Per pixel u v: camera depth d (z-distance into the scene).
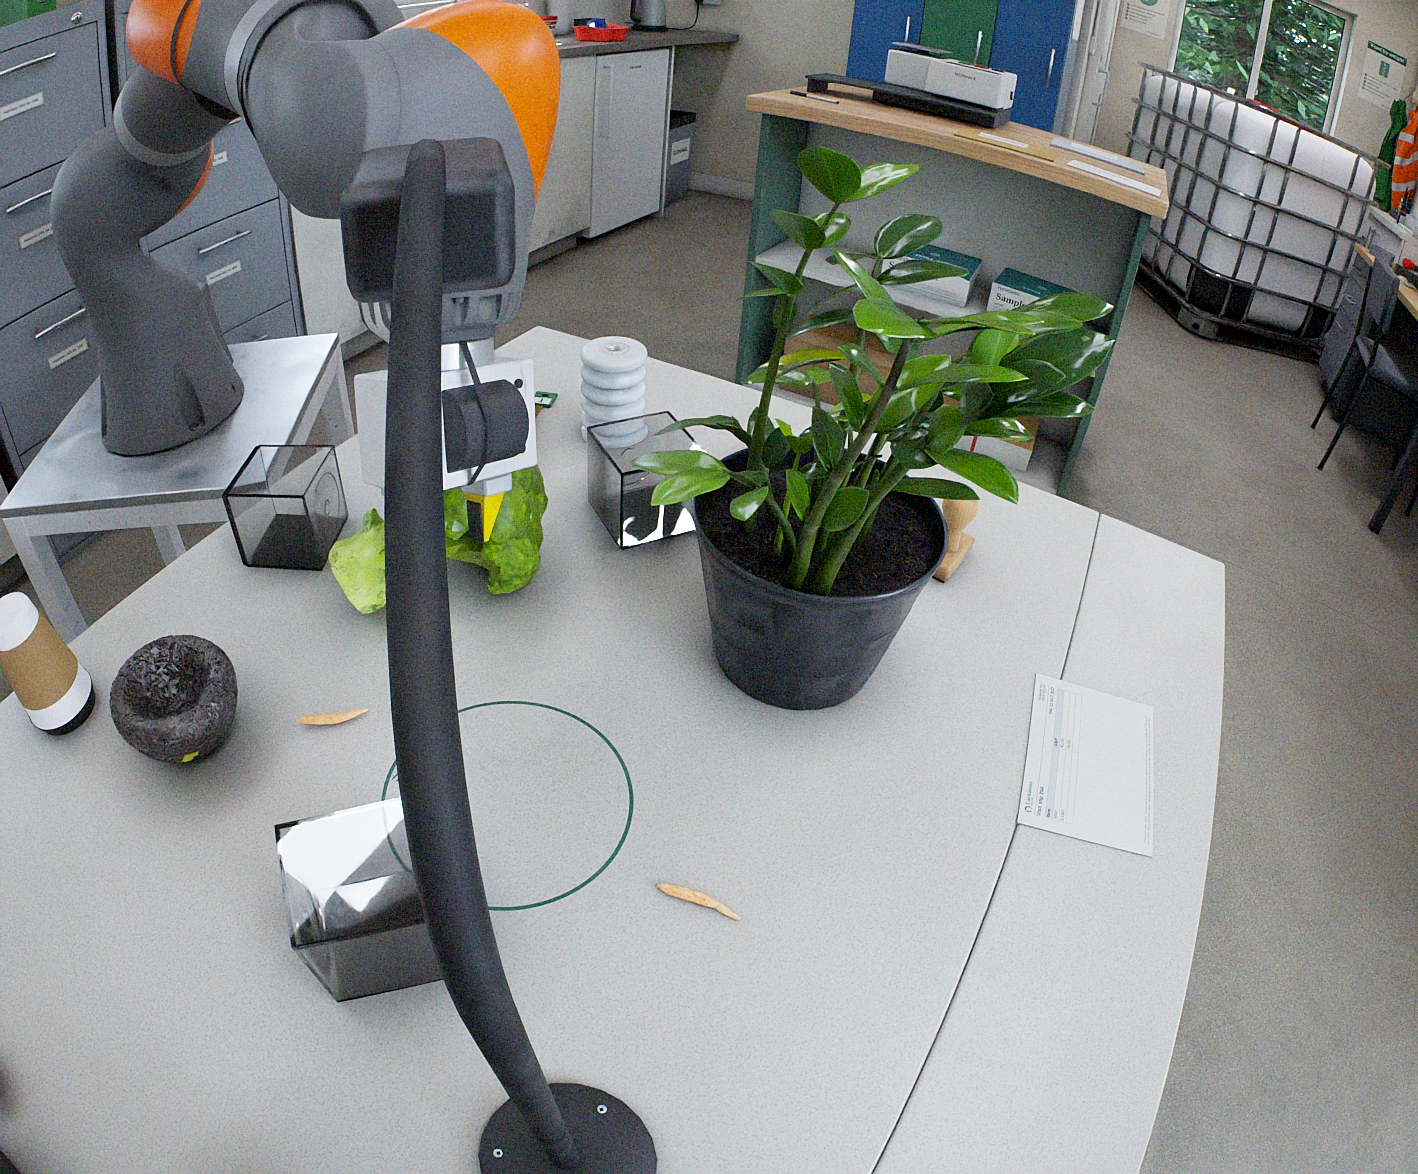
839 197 0.406
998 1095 0.375
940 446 0.372
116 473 0.915
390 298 0.263
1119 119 4.450
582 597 0.660
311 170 0.356
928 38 2.847
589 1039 0.394
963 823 0.521
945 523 0.551
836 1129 0.362
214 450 0.966
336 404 1.282
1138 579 0.734
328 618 0.616
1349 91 3.469
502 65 0.374
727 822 0.513
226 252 1.810
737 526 0.551
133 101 0.601
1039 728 0.586
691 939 0.448
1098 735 0.583
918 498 0.584
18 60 1.018
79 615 1.015
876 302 0.289
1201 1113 0.928
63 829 0.429
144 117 0.614
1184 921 0.459
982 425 0.380
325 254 2.157
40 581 0.926
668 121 3.466
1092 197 1.794
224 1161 0.297
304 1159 0.311
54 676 0.465
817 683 0.559
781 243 2.176
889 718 0.588
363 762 0.518
